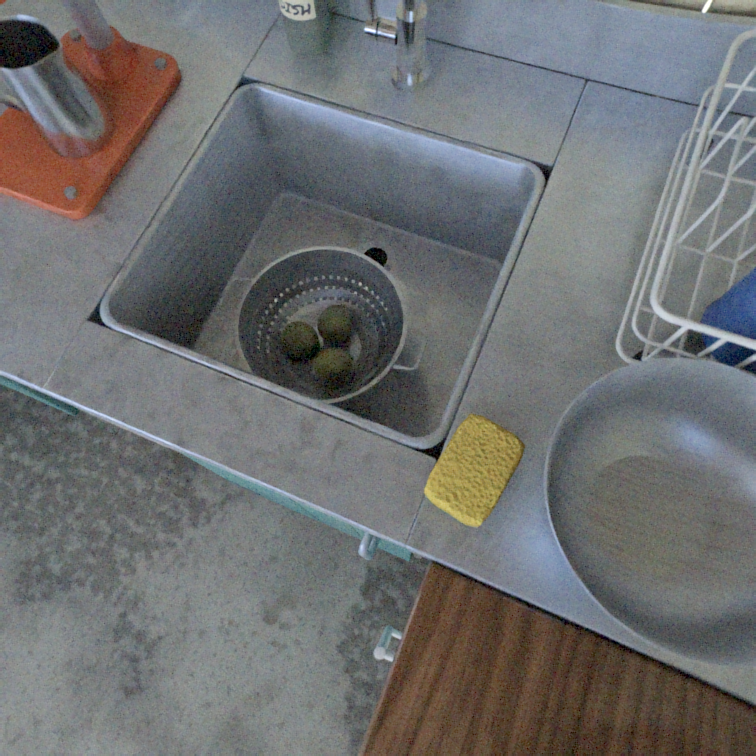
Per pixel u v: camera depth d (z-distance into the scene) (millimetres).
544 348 581
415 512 532
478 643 491
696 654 401
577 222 631
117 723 1291
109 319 621
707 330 446
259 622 1345
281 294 853
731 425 498
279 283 780
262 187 862
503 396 566
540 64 706
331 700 1281
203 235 758
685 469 524
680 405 510
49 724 1300
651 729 463
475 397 567
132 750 1271
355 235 882
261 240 888
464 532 523
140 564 1407
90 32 678
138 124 694
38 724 1302
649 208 631
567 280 607
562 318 592
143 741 1276
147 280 680
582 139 669
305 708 1279
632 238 620
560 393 564
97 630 1360
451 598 504
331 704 1278
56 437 1534
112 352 607
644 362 465
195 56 749
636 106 681
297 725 1268
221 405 580
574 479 516
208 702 1294
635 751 459
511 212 741
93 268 645
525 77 706
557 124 678
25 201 677
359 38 744
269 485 549
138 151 700
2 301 636
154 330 730
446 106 698
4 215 677
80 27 674
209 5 779
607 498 521
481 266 850
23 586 1405
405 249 868
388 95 709
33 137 694
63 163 679
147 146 702
